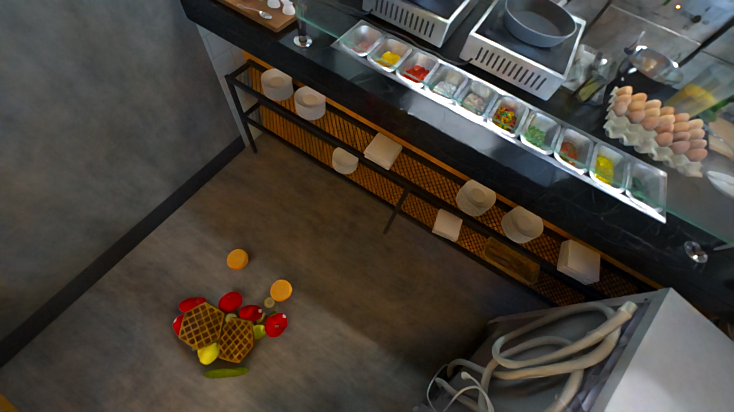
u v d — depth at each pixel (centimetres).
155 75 104.3
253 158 171.5
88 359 116.5
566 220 78.9
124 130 105.0
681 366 60.1
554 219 81.0
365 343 133.1
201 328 119.7
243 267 141.5
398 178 111.6
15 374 111.3
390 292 145.6
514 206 111.8
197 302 123.9
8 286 98.4
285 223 155.2
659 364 59.6
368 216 163.9
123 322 124.0
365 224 161.3
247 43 95.3
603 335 67.5
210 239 145.7
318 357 127.9
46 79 79.0
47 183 92.4
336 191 168.7
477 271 157.3
